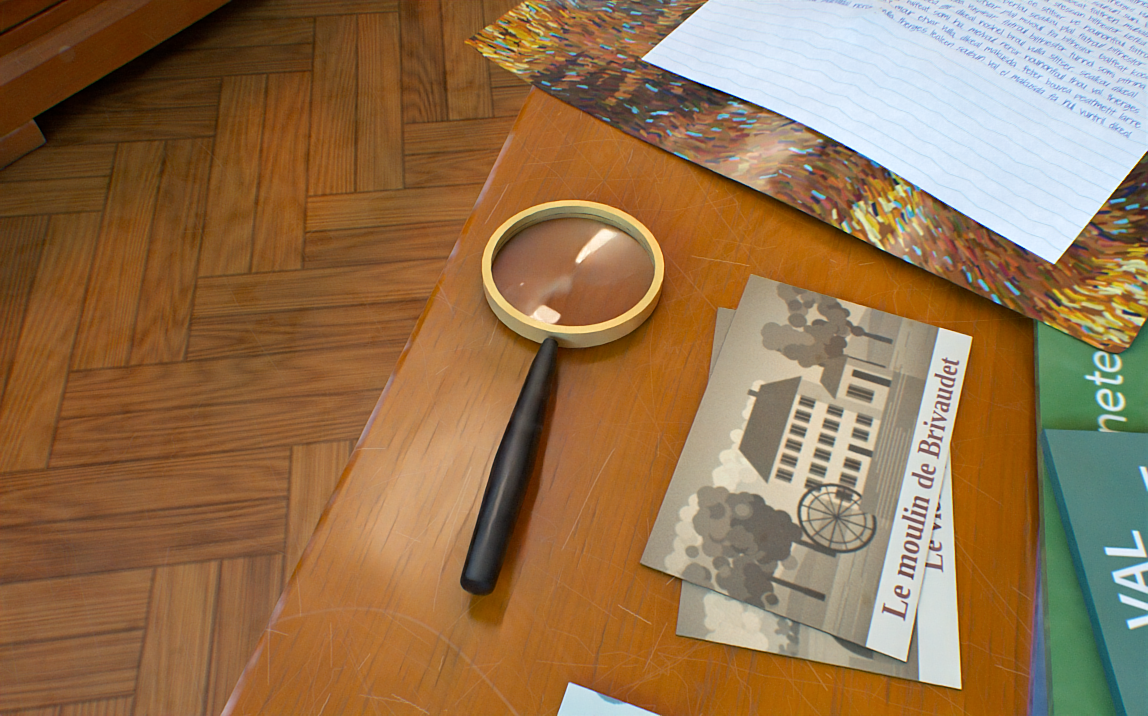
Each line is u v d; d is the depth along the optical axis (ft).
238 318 2.638
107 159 2.981
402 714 1.016
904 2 1.505
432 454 1.190
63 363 2.555
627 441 1.200
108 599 2.193
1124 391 1.211
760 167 1.438
